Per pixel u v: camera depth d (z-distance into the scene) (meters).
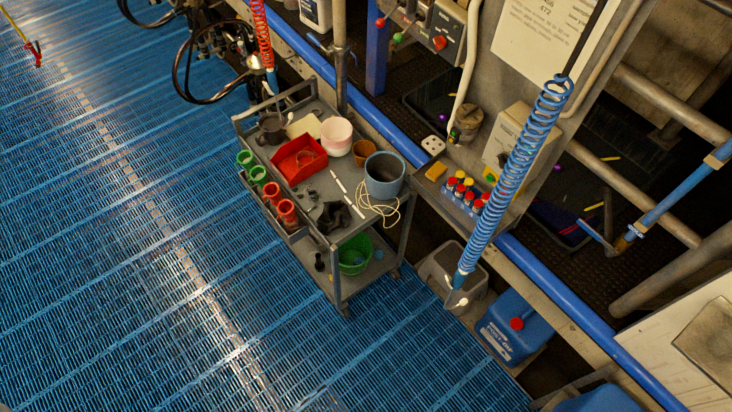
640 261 1.765
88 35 3.684
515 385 2.362
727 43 1.688
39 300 2.540
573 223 1.991
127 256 2.699
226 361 2.383
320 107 2.184
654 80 1.978
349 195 1.928
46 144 3.116
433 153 2.006
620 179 1.328
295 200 1.911
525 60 1.248
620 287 1.708
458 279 1.189
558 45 1.140
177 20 3.797
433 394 2.339
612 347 1.554
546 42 1.164
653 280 1.408
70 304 2.531
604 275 1.733
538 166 1.368
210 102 2.529
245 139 2.077
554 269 1.743
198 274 2.738
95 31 3.711
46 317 2.491
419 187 1.758
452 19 1.350
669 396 1.470
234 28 3.837
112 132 3.194
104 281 2.602
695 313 1.222
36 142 3.115
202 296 2.566
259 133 1.969
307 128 2.109
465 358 2.407
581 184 2.108
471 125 1.457
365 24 2.473
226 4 3.678
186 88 2.395
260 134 1.967
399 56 2.346
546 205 2.028
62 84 3.413
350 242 2.495
